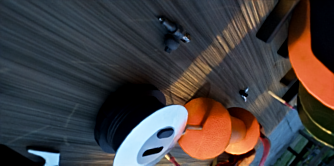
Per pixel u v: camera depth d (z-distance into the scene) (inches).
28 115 8.22
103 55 8.84
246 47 15.76
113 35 8.65
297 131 343.25
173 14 9.97
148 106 9.82
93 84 9.27
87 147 11.04
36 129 8.73
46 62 7.60
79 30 7.72
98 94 9.71
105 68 9.22
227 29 13.17
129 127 9.42
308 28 14.83
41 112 8.48
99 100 9.93
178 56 11.70
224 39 13.53
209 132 13.55
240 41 14.82
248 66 17.59
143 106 9.78
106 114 9.62
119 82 10.10
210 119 13.64
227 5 12.00
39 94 8.05
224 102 18.35
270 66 20.47
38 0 6.52
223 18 12.38
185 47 11.67
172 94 13.16
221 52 14.08
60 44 7.57
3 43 6.55
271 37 15.19
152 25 9.57
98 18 7.92
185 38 10.57
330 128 22.40
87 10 7.54
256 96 22.37
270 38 15.20
